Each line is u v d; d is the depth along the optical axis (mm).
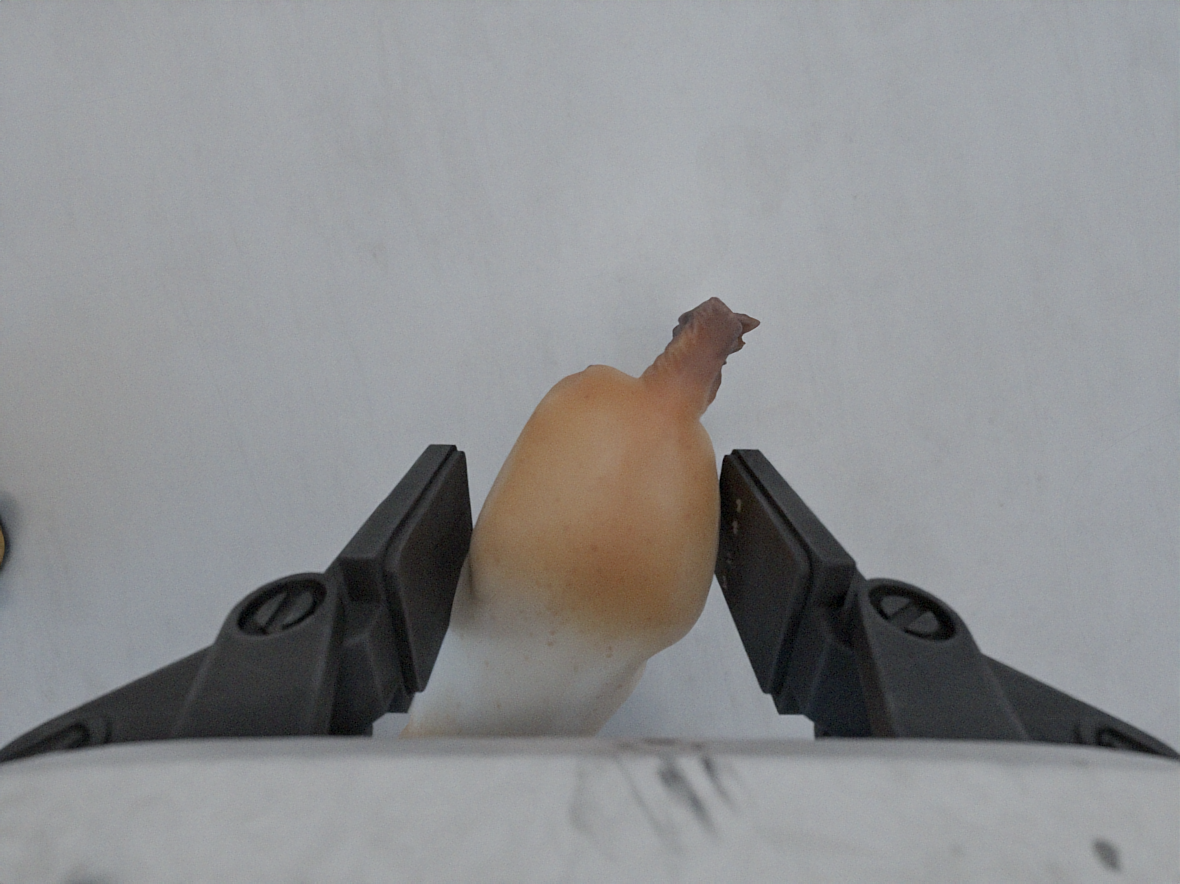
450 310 198
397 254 196
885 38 205
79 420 191
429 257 197
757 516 77
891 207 206
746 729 206
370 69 195
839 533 207
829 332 205
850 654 56
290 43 193
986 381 209
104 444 192
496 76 197
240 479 195
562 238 199
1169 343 213
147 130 191
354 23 194
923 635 53
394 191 196
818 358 205
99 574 192
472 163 197
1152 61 211
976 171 207
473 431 199
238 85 192
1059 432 211
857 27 204
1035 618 212
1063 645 213
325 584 57
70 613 192
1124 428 212
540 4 197
